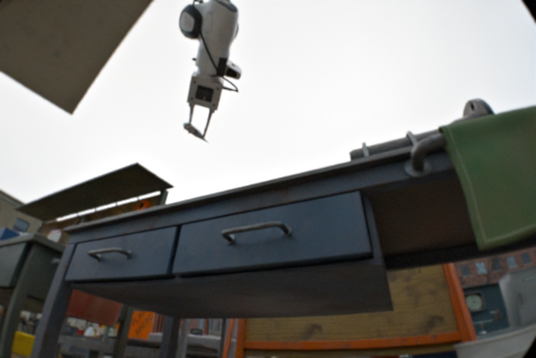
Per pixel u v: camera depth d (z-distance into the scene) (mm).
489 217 289
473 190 312
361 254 423
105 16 267
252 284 546
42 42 287
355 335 1297
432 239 749
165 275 574
